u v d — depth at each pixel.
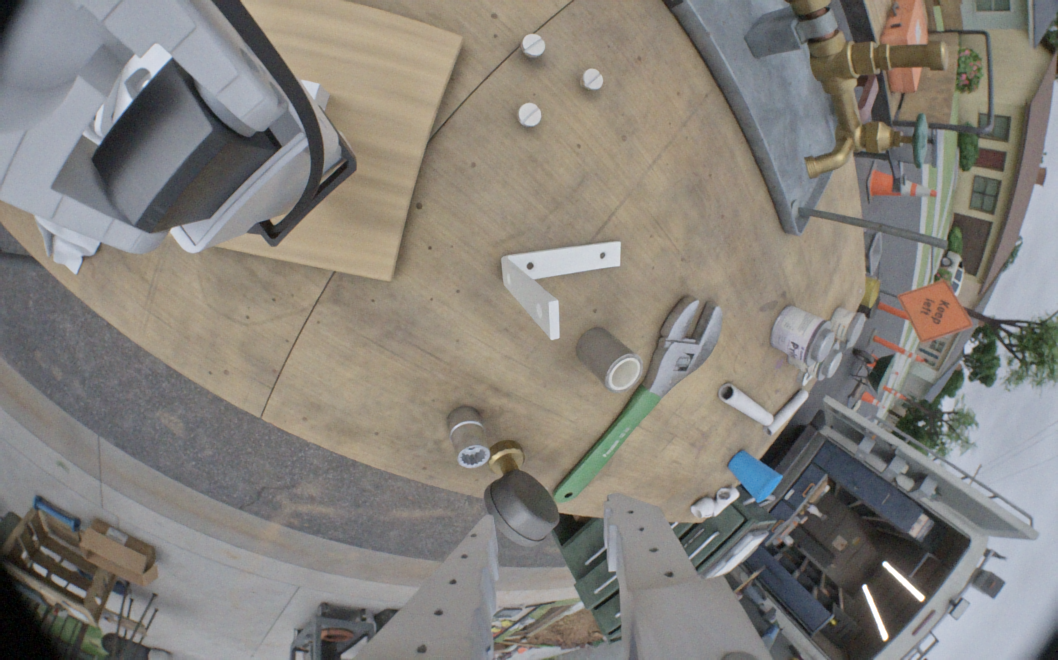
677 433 0.409
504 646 2.894
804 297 0.446
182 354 0.148
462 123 0.184
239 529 1.002
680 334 0.308
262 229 0.101
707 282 0.323
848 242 0.476
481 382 0.255
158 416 0.718
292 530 1.128
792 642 1.419
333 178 0.119
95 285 0.100
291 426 0.200
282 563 1.158
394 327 0.212
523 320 0.251
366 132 0.153
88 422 0.533
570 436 0.321
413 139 0.165
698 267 0.310
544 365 0.274
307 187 0.082
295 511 1.105
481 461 0.228
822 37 0.182
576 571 1.127
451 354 0.236
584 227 0.244
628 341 0.304
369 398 0.221
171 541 0.811
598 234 0.251
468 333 0.236
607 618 0.907
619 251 0.258
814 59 0.205
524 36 0.176
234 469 0.924
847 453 2.300
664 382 0.326
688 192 0.272
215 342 0.158
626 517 0.079
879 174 2.150
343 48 0.129
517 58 0.180
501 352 0.253
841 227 0.442
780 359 0.480
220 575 0.992
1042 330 2.775
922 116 0.164
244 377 0.174
